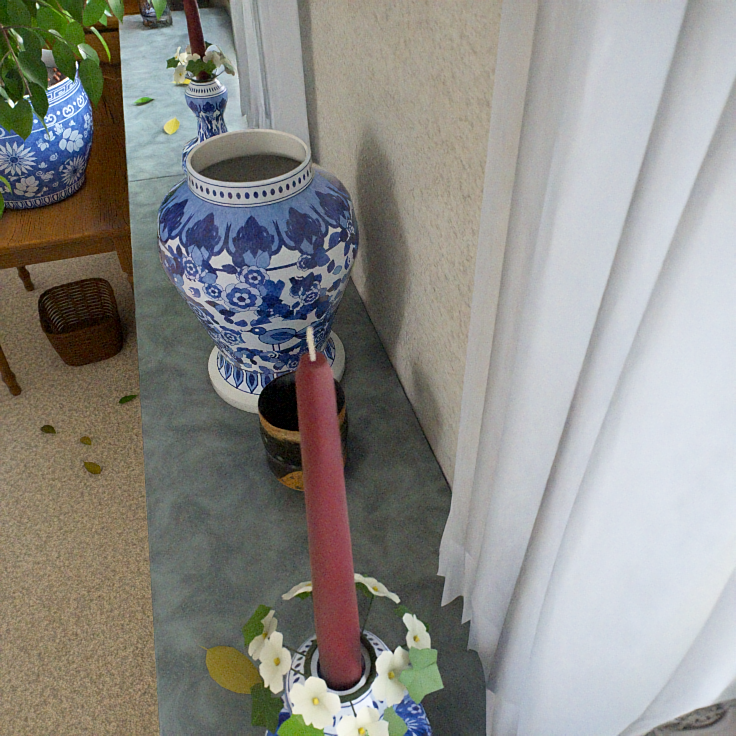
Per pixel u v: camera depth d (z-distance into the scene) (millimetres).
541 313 265
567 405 279
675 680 204
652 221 174
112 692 1238
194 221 591
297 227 589
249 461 684
